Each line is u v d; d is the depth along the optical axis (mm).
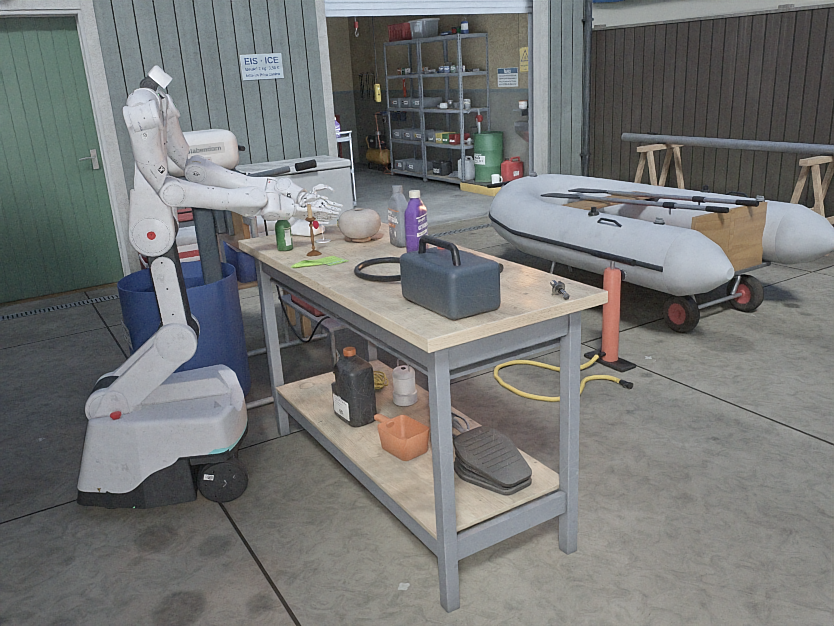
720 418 3218
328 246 2849
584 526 2534
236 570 2413
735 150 6625
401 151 11542
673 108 7107
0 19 5146
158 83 2476
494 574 2323
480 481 2360
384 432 2573
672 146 6949
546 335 2107
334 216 2821
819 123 5922
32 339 4764
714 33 6560
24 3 5126
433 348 1834
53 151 5519
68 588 2376
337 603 2238
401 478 2434
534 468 2447
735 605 2135
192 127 5924
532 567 2345
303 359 4160
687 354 3918
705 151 6898
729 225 4111
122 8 5454
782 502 2602
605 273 3698
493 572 2333
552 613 2146
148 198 2541
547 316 2011
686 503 2629
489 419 3332
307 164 3619
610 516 2580
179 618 2214
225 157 3438
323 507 2735
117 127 5636
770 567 2282
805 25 5854
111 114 5586
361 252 2725
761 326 4245
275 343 3155
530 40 7662
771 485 2706
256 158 6258
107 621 2219
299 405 3015
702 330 4239
